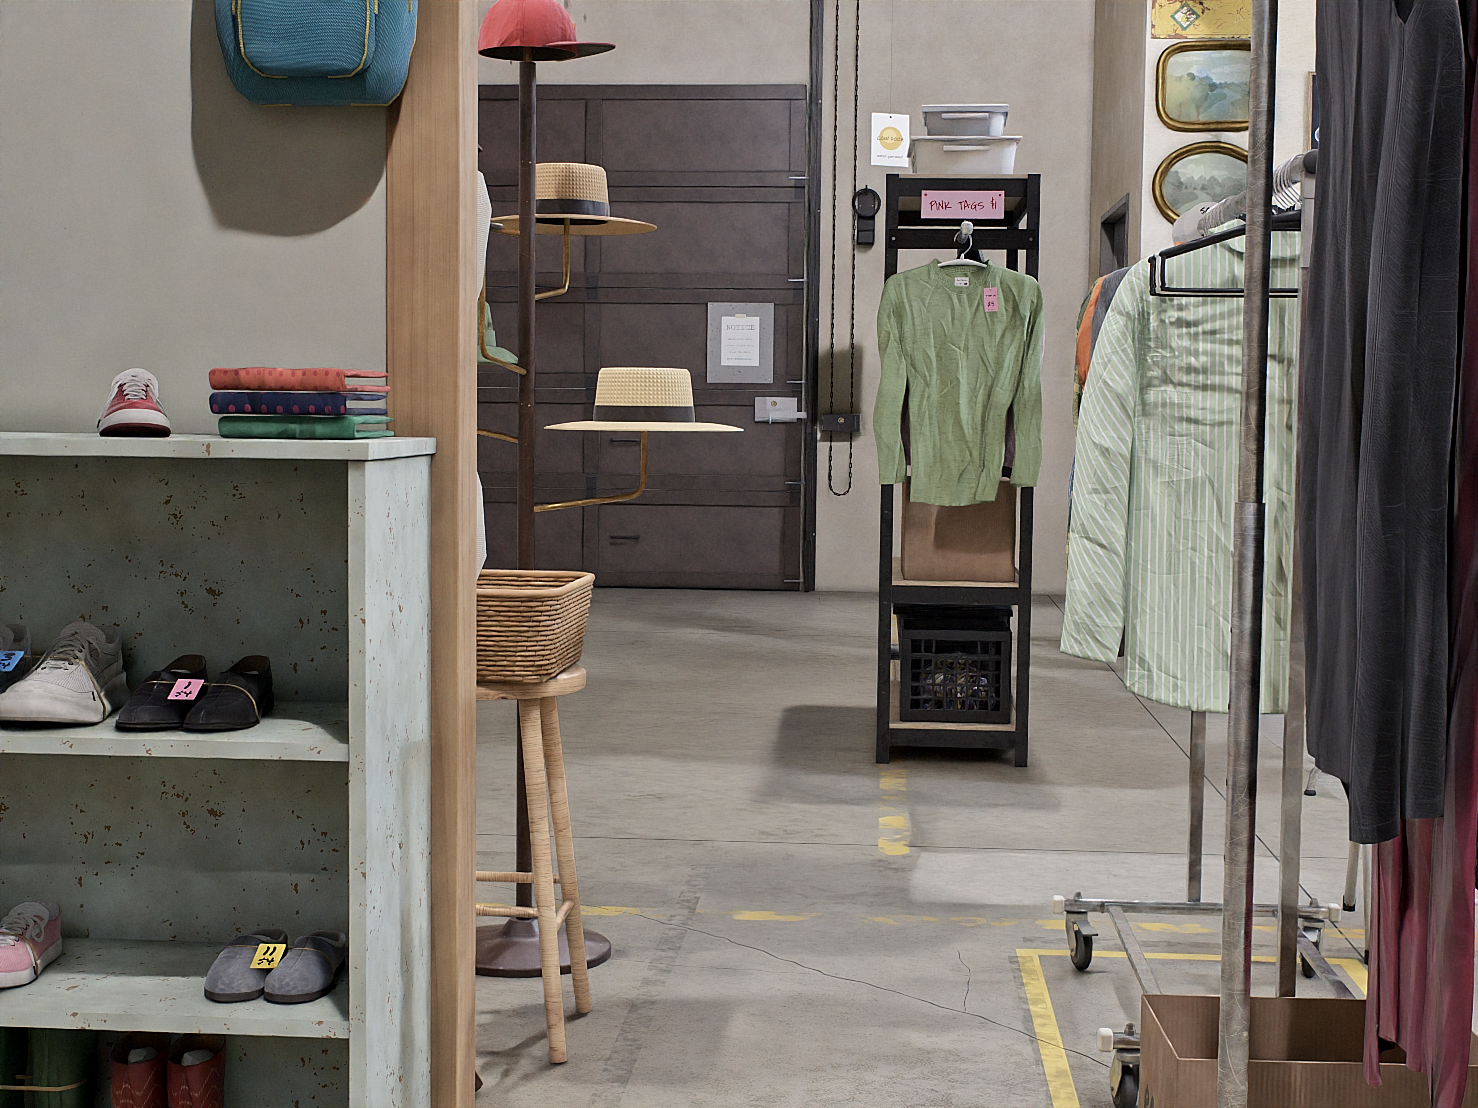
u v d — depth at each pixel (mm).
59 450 2143
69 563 2473
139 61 2430
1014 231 5951
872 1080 3221
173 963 2395
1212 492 3200
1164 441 3193
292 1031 2184
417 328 2424
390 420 2352
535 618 3204
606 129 11694
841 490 11794
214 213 2436
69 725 2256
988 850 4914
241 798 2477
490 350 3934
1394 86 1779
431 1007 2482
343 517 2443
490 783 5706
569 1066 3272
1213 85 9124
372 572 2163
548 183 3970
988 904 4377
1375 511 1820
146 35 2427
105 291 2453
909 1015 3569
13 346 2467
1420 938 1966
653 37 11689
